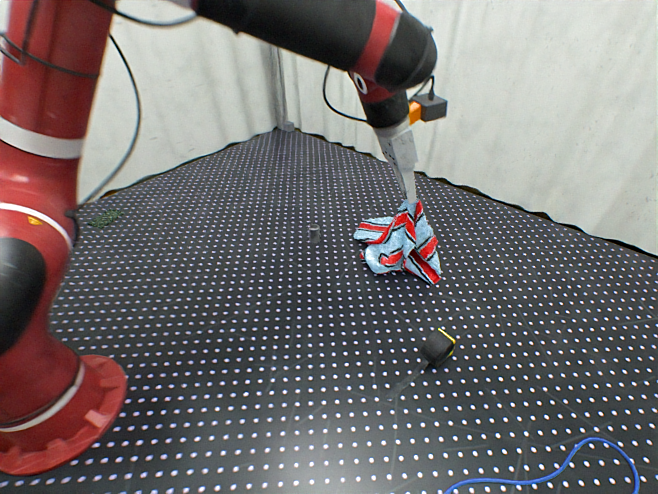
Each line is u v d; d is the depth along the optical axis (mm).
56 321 751
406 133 620
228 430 569
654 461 521
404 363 656
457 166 1121
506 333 702
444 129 1083
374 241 890
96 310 772
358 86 557
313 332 714
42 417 506
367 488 503
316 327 724
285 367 654
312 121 1491
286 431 566
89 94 475
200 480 515
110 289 821
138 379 642
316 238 929
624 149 809
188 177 1239
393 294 790
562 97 841
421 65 425
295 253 907
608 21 713
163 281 838
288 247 927
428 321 730
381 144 692
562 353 665
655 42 683
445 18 929
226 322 739
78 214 1071
